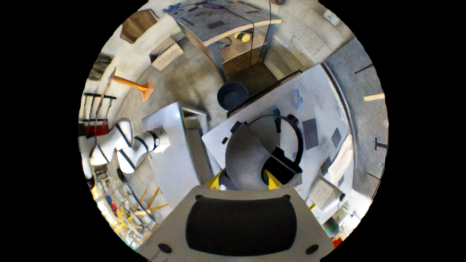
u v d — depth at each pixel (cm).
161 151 64.9
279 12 34.8
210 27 43.5
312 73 44.5
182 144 64.7
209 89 133.5
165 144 62.8
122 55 56.6
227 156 25.2
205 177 113.2
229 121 48.2
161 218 152.6
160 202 148.2
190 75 133.8
